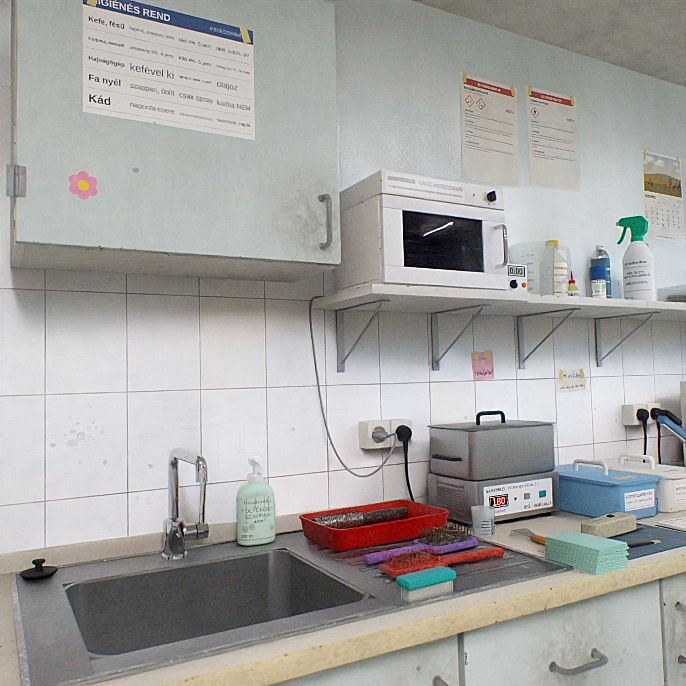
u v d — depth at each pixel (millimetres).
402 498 1593
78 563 1190
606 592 1065
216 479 1370
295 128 1244
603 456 1951
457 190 1418
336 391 1522
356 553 1222
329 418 1509
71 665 766
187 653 782
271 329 1452
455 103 1755
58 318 1240
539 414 1834
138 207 1090
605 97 2059
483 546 1241
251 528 1296
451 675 935
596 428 1944
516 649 997
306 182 1248
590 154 2008
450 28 1763
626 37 1921
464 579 1050
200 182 1145
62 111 1041
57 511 1218
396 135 1653
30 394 1208
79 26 1062
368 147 1609
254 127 1201
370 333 1578
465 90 1774
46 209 1020
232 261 1202
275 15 1238
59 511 1219
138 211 1089
